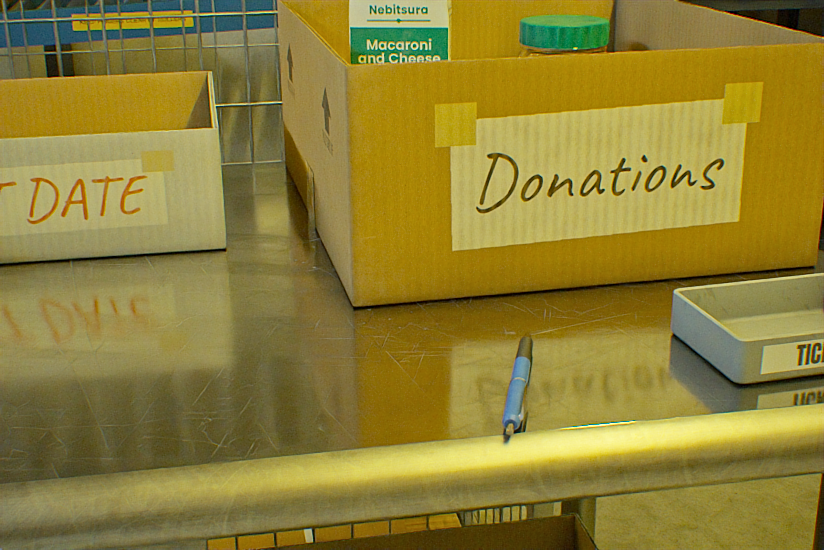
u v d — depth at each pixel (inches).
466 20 46.32
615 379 27.18
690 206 32.86
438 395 26.47
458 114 30.41
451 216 31.34
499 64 30.20
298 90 39.94
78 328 30.54
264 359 28.50
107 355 28.84
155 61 49.32
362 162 30.31
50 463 23.66
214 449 24.15
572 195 31.93
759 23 36.30
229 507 23.12
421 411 25.71
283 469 23.52
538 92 30.69
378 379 27.33
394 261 31.44
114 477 23.15
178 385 27.14
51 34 114.17
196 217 36.07
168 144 35.15
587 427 24.91
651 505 87.14
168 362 28.39
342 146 30.95
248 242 37.31
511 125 30.83
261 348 29.15
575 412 25.58
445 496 23.93
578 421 25.17
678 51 31.22
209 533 23.31
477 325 30.43
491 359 28.35
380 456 23.92
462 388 26.81
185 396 26.57
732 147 32.52
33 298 32.70
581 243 32.49
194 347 29.26
